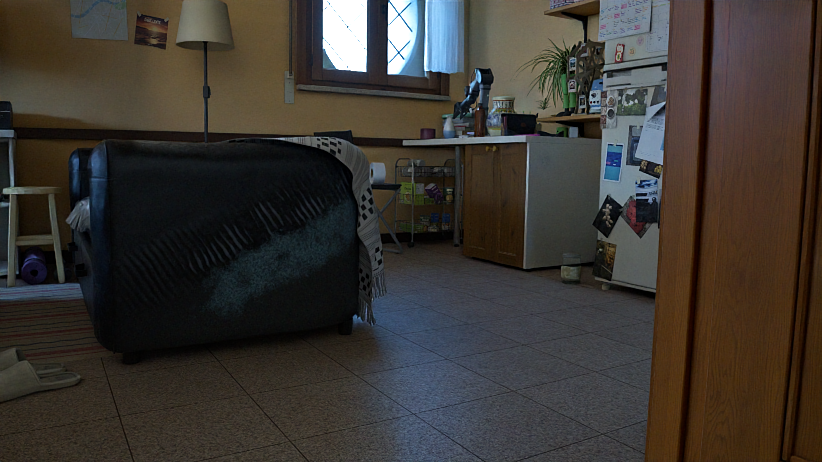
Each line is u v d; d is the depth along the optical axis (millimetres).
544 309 2594
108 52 3553
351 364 1857
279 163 1922
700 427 948
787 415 792
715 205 914
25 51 3336
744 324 837
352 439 1352
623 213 2867
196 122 3850
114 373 1732
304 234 1989
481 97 4052
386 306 2612
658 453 1003
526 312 2538
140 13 3620
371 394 1619
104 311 1725
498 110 3734
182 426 1397
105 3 3517
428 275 3341
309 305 2025
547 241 3532
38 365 1725
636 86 2771
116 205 1693
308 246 2000
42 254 3249
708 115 917
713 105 909
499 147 3612
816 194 759
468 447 1321
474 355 1961
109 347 1738
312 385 1677
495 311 2549
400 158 4495
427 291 2927
